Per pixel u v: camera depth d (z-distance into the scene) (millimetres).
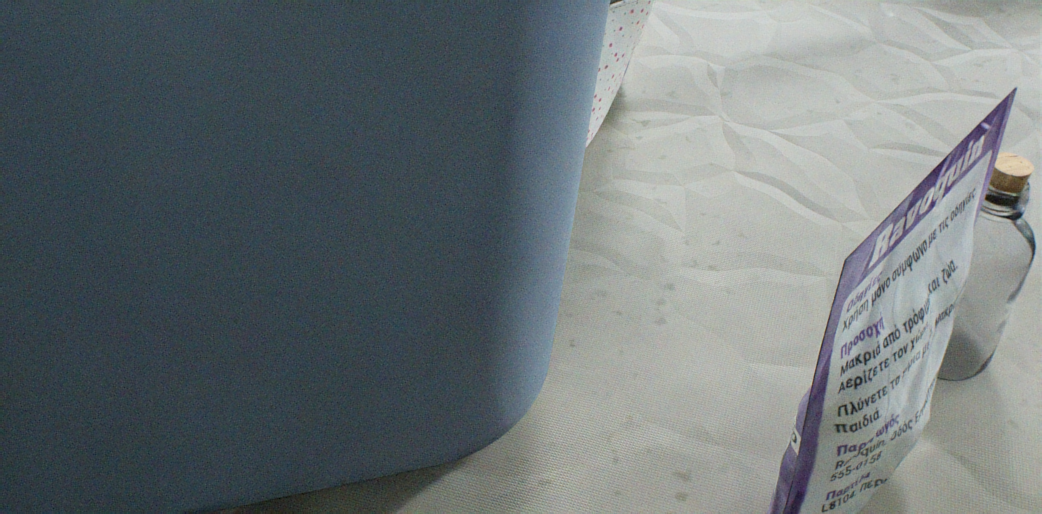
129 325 301
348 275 309
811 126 593
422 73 264
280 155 271
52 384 310
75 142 252
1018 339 464
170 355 314
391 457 384
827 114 602
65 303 288
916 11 698
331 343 329
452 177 292
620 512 393
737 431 424
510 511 393
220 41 243
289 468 372
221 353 320
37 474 338
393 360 344
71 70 238
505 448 416
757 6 705
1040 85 627
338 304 317
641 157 568
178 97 251
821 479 324
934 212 307
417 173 288
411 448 383
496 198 306
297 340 324
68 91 242
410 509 394
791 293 486
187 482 362
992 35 675
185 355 316
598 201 538
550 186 321
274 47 248
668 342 462
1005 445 418
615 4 526
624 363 452
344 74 258
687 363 452
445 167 289
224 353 320
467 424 383
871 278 286
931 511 394
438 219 302
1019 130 590
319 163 276
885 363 307
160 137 257
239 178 273
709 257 505
